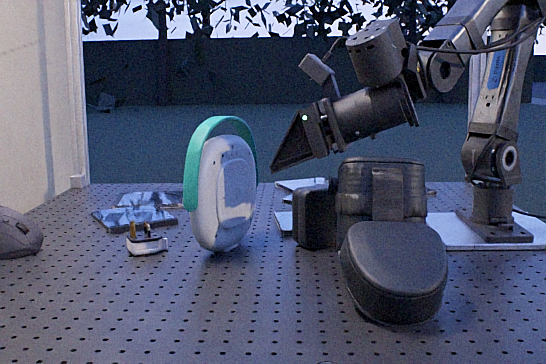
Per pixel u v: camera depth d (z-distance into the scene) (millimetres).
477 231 935
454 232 950
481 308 673
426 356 563
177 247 926
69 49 1377
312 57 821
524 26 913
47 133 1474
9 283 770
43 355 572
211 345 594
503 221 941
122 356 571
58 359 564
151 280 781
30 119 1378
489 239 888
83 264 847
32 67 1387
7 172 1267
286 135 815
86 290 746
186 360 563
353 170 758
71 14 1370
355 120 808
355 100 811
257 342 600
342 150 799
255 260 859
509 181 926
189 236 987
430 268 636
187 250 910
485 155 919
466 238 915
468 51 813
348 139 827
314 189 900
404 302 612
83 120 1411
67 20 1366
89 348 588
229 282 771
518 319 640
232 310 681
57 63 1534
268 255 881
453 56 837
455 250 887
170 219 1061
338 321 647
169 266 836
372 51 760
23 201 1342
